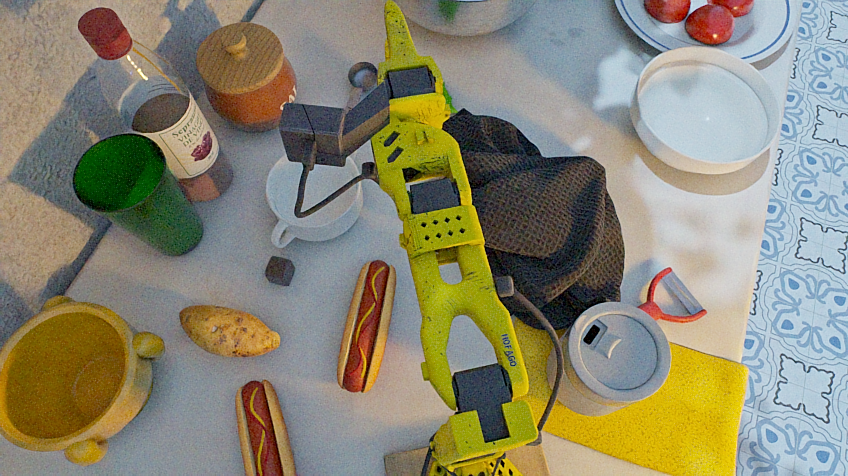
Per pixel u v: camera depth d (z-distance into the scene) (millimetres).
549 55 780
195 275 652
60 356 573
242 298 641
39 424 532
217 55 655
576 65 773
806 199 1524
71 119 588
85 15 465
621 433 579
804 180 1548
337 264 657
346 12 812
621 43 788
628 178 702
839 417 1299
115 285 647
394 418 589
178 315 633
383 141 406
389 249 665
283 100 687
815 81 1682
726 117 715
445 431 381
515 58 778
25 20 501
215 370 609
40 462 572
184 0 687
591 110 743
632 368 490
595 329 573
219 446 578
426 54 781
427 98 404
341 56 780
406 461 555
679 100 732
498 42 789
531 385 598
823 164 1568
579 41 790
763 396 1318
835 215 1505
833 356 1355
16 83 514
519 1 688
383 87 398
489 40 791
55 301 541
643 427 582
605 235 644
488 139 678
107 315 532
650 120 722
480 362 612
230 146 722
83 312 537
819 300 1411
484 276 373
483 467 483
